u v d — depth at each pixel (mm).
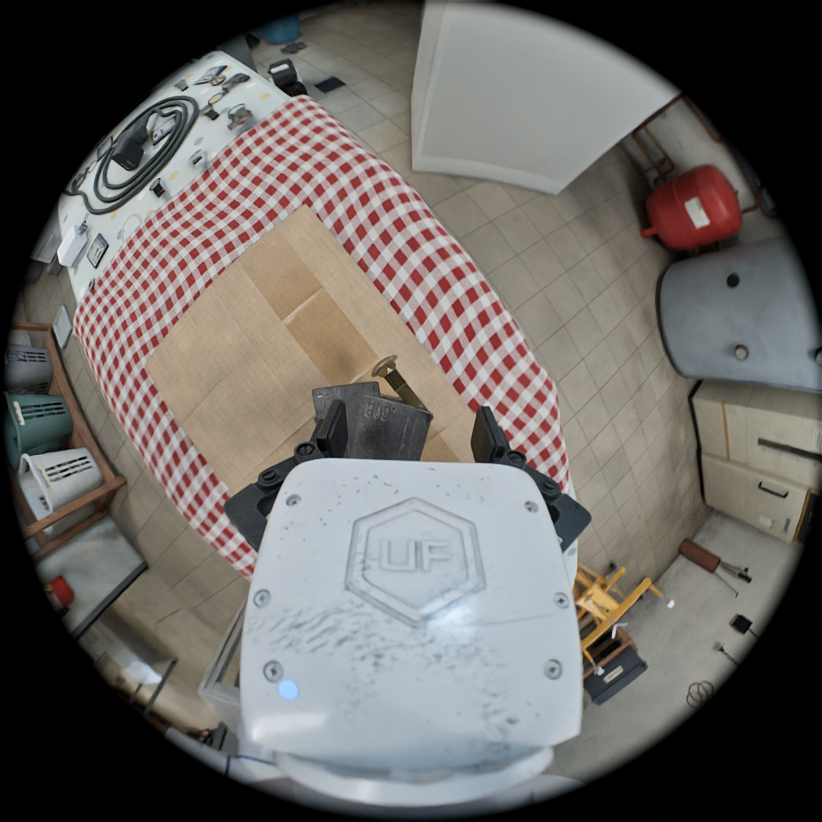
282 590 58
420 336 238
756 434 843
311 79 796
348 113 882
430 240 220
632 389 1271
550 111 534
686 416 1377
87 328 181
